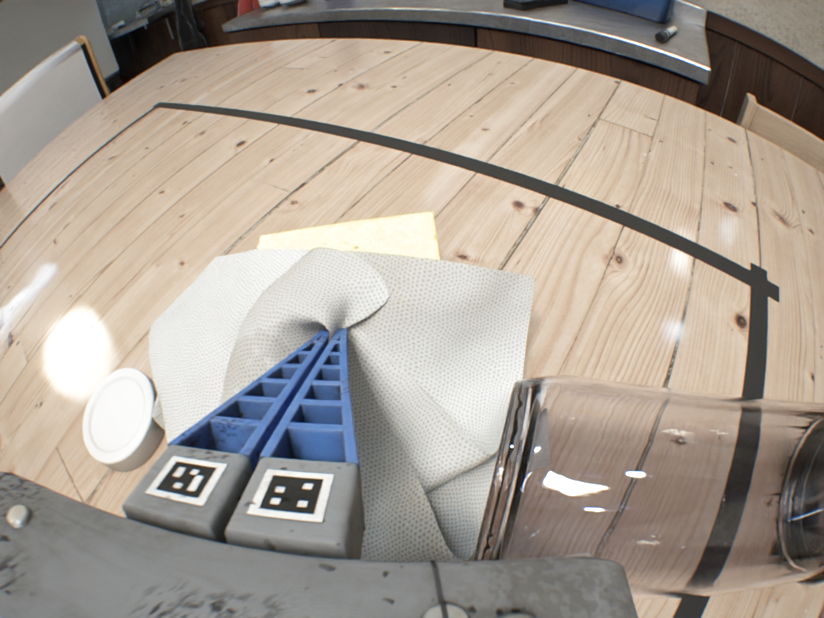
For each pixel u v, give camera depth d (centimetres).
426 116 38.2
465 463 15.6
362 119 39.3
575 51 54.4
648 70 49.1
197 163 39.0
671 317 21.6
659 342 20.7
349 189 31.8
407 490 15.6
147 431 18.9
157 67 82.8
